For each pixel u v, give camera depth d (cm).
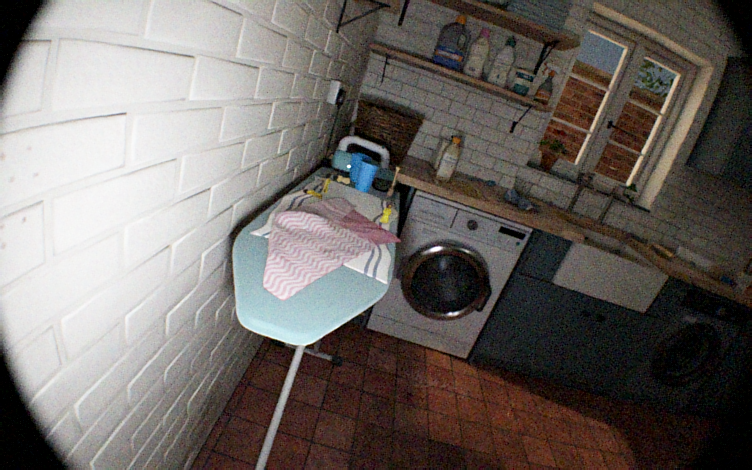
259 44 62.4
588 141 219.6
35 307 30.4
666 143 212.2
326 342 174.6
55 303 33.3
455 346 192.0
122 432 53.5
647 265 179.5
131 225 43.6
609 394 196.2
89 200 34.7
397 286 182.2
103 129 33.6
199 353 83.0
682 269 168.9
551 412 174.9
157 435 69.3
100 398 45.4
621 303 170.3
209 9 44.2
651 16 176.9
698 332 173.2
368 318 195.0
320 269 65.3
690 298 171.3
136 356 53.5
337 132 176.4
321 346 170.9
